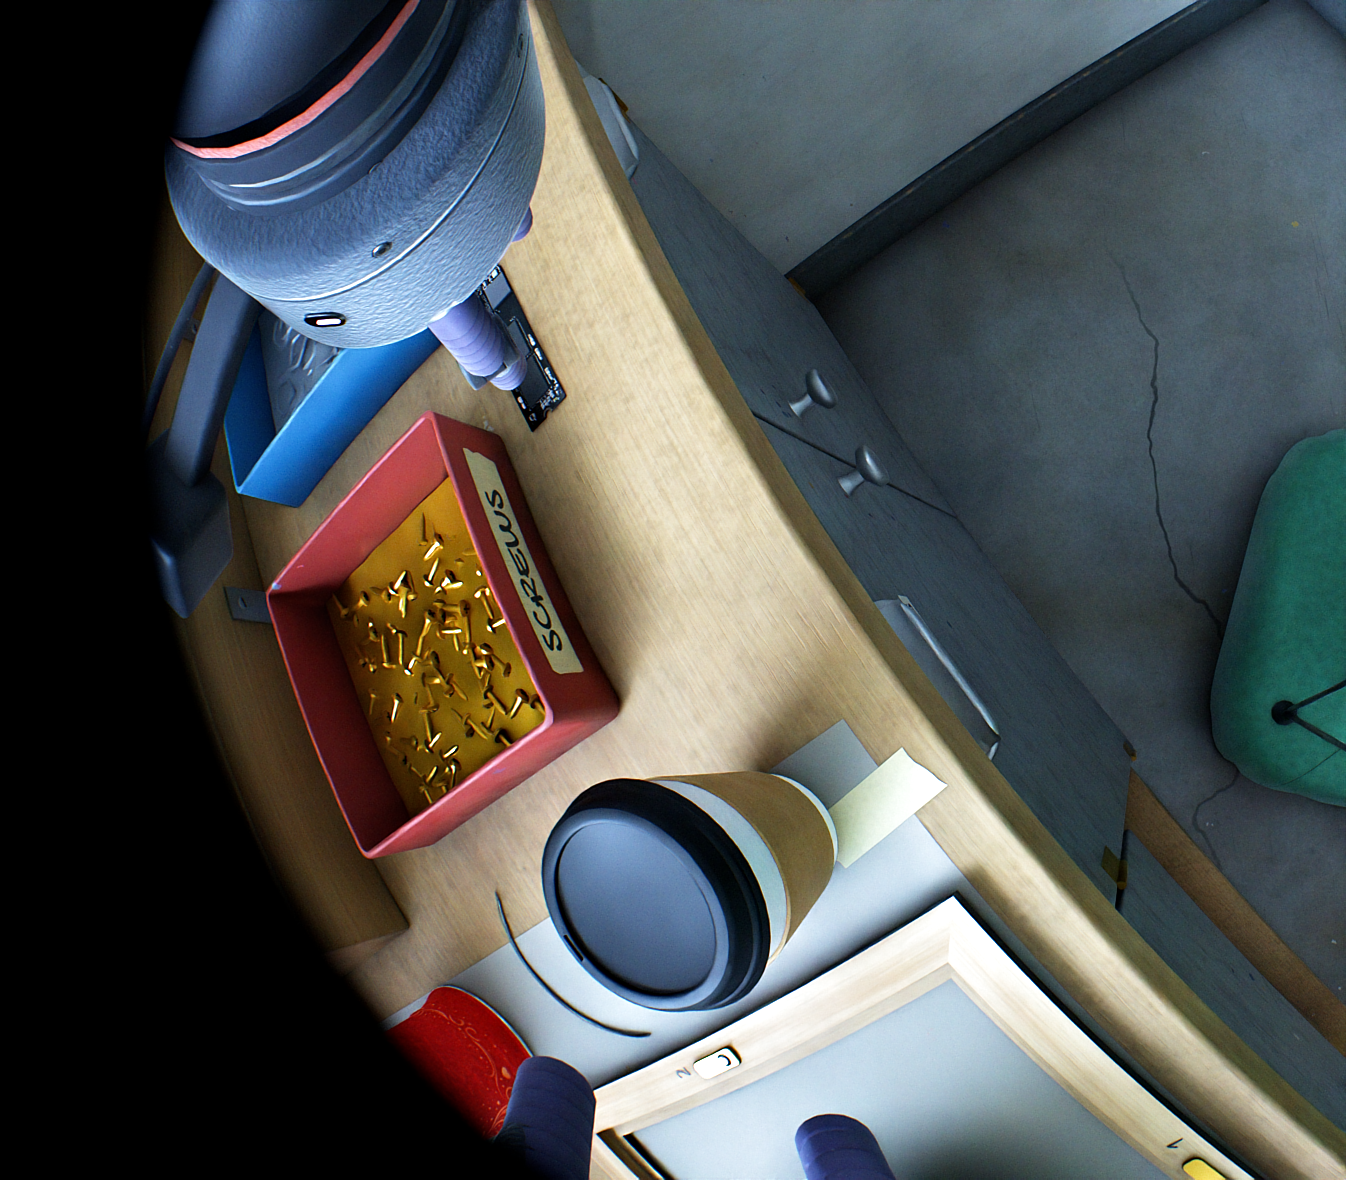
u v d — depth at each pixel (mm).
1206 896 986
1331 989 1037
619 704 280
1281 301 1265
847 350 1243
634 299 316
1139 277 1271
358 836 215
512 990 243
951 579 754
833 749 279
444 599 279
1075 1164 240
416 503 286
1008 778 459
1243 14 1369
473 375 184
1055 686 850
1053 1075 246
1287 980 957
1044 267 1273
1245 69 1352
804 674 285
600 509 297
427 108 104
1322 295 1267
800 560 295
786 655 287
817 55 861
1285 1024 530
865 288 1264
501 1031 231
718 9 711
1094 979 261
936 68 1021
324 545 251
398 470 262
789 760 277
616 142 454
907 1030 254
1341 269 1277
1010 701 614
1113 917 290
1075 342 1248
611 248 321
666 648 286
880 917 265
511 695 272
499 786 251
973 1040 253
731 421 308
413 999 234
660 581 291
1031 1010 246
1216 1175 226
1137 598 1169
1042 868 272
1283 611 992
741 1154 232
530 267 319
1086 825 532
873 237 1225
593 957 163
